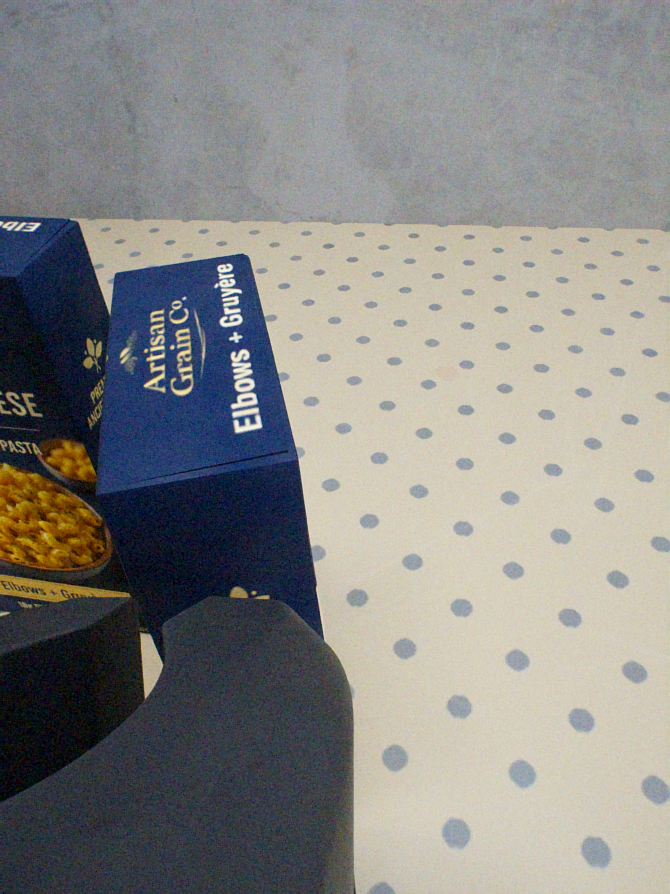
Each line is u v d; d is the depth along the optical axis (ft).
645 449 1.466
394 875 0.888
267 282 2.091
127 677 0.420
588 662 1.101
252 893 0.167
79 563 1.055
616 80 1.966
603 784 0.960
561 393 1.622
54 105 2.251
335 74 2.065
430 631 1.158
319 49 2.025
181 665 0.288
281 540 0.531
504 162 2.168
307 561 0.555
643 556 1.254
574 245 2.183
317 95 2.113
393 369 1.724
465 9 1.902
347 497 1.400
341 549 1.299
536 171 2.173
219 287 0.666
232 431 0.502
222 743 0.227
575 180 2.174
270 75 2.093
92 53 2.123
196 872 0.173
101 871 0.174
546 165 2.156
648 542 1.278
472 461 1.462
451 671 1.101
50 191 2.465
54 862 0.176
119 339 0.608
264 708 0.250
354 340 1.830
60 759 0.343
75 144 2.332
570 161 2.137
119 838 0.185
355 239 2.284
